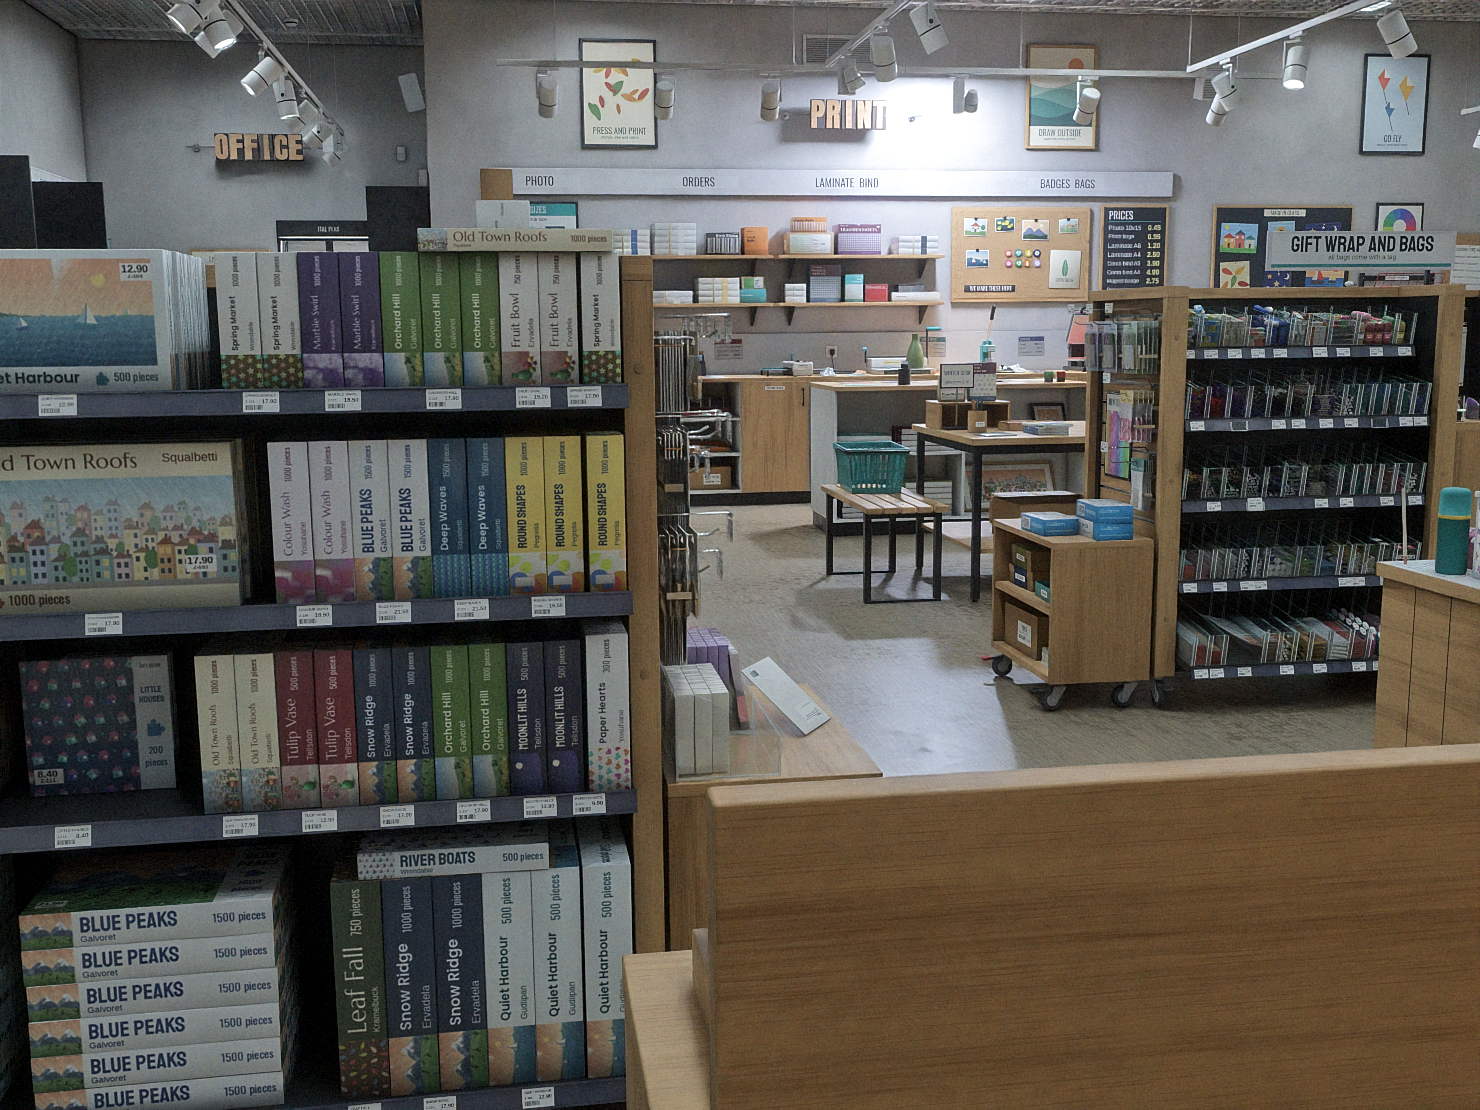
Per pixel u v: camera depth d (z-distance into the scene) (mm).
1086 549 4675
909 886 476
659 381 2260
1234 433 5021
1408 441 4950
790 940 472
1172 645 4767
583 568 2059
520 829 2165
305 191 11876
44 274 1898
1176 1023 498
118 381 1931
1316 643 4732
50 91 10752
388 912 2086
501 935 2122
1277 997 503
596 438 2030
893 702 4913
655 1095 766
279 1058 2097
